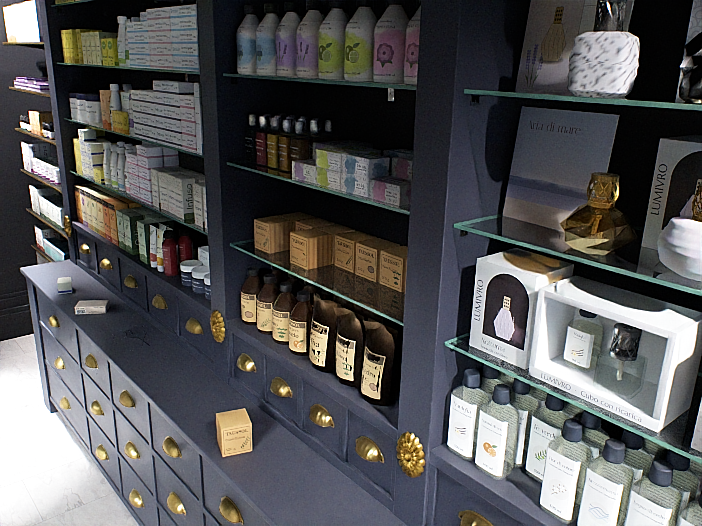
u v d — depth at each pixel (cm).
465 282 127.8
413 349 132.1
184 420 184.7
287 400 179.9
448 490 133.9
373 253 159.3
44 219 368.8
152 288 245.3
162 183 227.2
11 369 371.0
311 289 185.2
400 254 154.8
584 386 107.3
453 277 124.7
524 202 122.7
